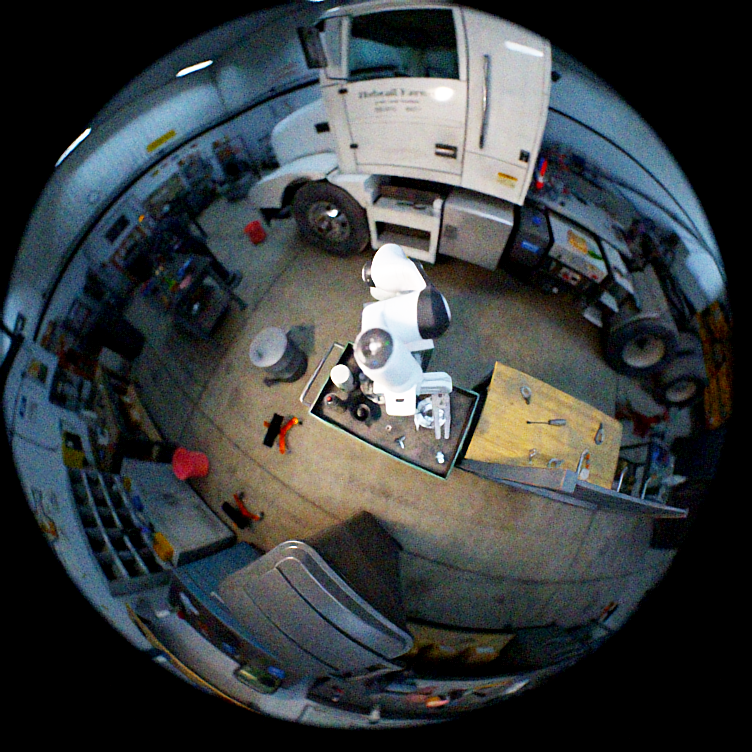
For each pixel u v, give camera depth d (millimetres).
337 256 2640
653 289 734
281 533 1483
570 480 238
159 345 2635
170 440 1956
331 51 408
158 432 1819
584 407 783
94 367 1672
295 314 2351
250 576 481
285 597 419
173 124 2017
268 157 5245
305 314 2329
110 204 2007
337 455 1721
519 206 1400
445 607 1021
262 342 1661
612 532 829
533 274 1610
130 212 2823
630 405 1259
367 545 937
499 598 947
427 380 479
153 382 2359
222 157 4325
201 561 814
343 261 2584
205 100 2133
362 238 2167
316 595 431
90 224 1689
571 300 1514
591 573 688
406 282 521
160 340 2677
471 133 838
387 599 529
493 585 1036
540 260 1466
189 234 1841
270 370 1686
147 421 1859
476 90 508
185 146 3025
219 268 2471
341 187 1700
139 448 1510
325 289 2432
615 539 760
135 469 1131
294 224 3172
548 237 1186
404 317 381
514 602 874
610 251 1029
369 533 1118
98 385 1420
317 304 2360
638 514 264
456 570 1184
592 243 1132
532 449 764
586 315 1382
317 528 1486
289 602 408
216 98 2369
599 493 219
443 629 799
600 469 633
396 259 525
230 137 4126
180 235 1729
